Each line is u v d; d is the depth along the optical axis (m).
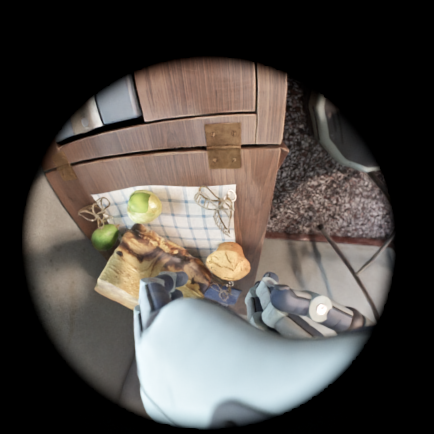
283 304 0.078
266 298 0.102
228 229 0.292
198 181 0.245
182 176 0.244
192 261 0.326
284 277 0.966
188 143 0.207
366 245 1.057
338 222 1.058
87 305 0.480
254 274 0.391
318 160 0.817
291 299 0.077
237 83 0.150
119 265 0.248
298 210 1.064
